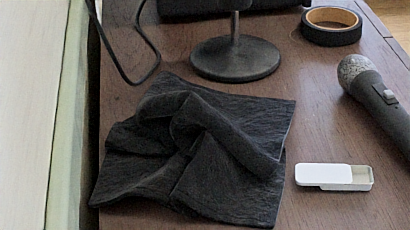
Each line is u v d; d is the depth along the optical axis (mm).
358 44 934
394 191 660
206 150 655
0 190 341
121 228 629
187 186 634
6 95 383
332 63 889
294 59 901
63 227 456
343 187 663
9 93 392
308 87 838
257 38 930
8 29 405
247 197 656
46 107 536
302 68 880
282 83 848
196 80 861
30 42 486
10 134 383
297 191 667
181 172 674
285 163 701
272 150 703
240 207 644
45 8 581
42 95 521
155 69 889
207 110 671
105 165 707
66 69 646
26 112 443
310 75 863
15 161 389
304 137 746
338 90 830
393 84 839
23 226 390
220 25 998
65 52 678
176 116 682
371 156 712
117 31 992
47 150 518
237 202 650
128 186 670
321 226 622
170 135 712
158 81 805
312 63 890
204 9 1001
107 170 699
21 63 441
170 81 812
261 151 674
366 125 762
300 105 803
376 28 983
